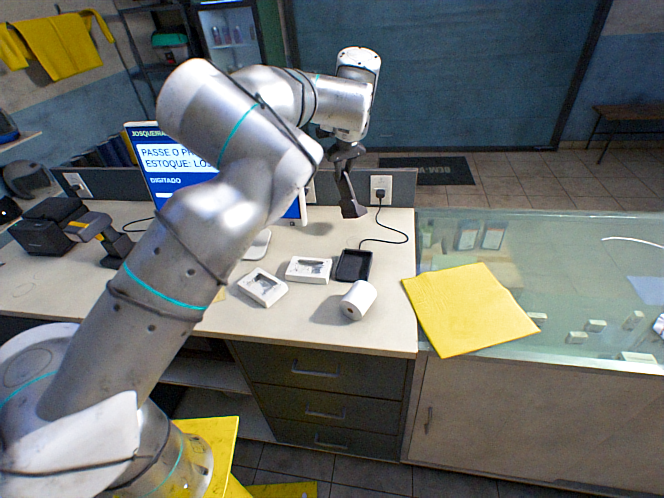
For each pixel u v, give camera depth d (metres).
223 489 0.628
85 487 0.350
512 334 0.759
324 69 3.266
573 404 0.812
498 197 2.829
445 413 0.959
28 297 0.994
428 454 1.192
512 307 0.817
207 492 0.627
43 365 0.375
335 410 1.067
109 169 1.305
